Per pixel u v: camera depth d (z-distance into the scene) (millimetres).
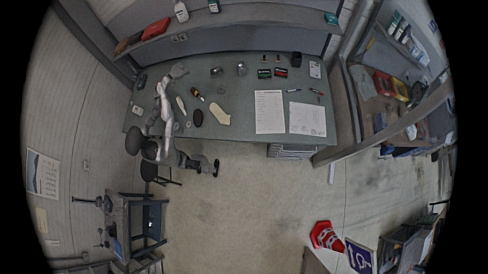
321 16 663
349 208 1431
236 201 1697
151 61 1293
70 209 534
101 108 1048
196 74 1206
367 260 495
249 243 1539
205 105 1109
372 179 1446
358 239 1267
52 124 404
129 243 940
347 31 761
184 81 1207
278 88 1062
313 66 1057
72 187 617
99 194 980
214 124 1057
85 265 473
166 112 734
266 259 1452
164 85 728
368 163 1520
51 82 334
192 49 1185
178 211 1747
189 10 818
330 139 910
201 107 1109
